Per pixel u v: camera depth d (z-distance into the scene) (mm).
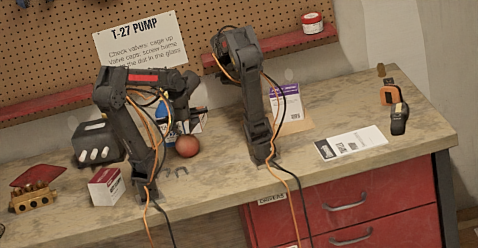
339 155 2898
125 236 3550
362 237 2962
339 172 2864
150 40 3301
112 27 3263
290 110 3188
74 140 3171
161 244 3586
